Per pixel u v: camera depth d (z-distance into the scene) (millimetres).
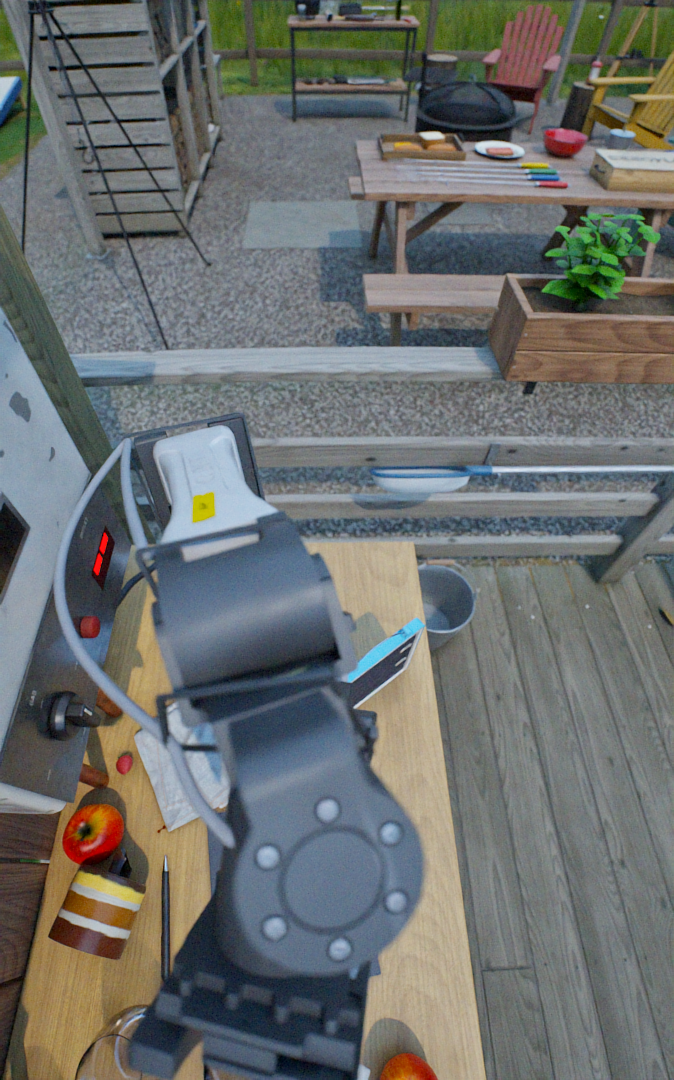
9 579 354
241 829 144
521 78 5038
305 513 1499
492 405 2414
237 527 234
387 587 844
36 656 384
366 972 228
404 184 2172
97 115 2864
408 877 141
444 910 583
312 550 888
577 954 1201
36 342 822
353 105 5587
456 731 1531
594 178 2261
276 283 3099
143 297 3019
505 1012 1138
